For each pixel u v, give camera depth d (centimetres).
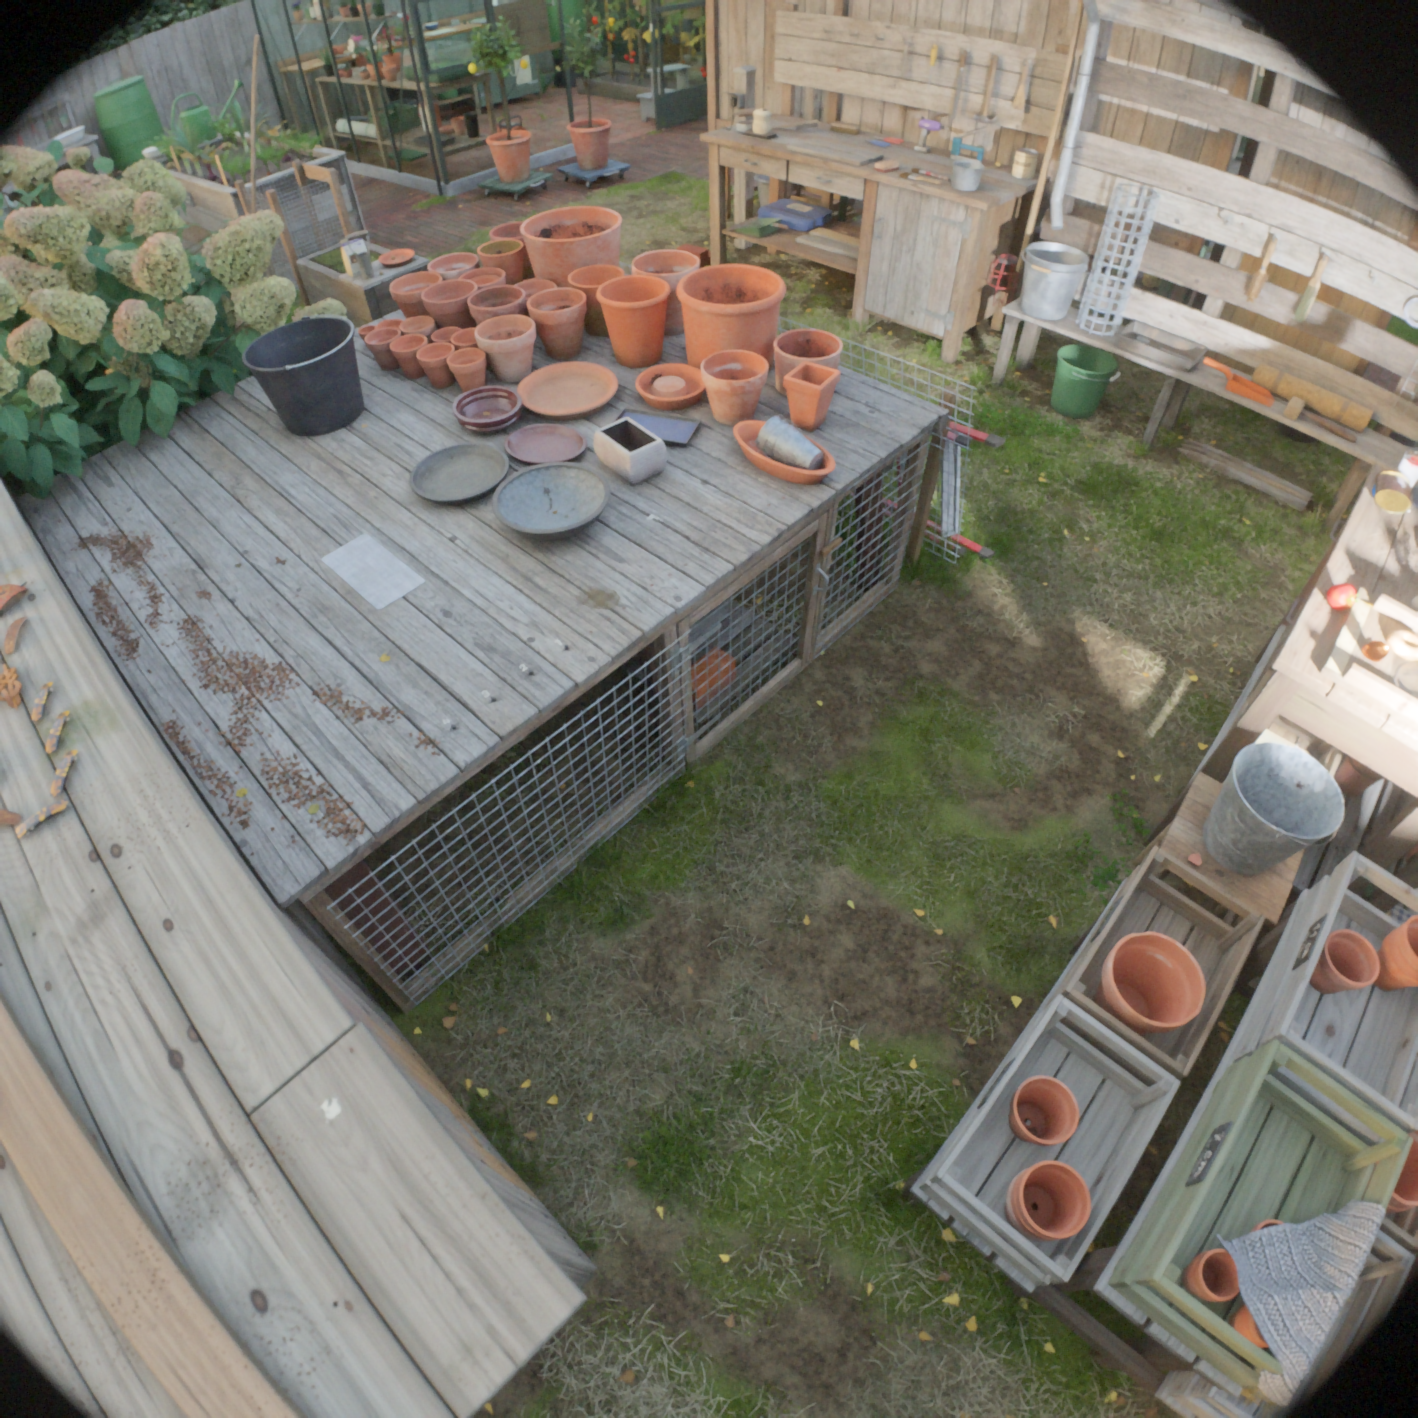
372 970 178.8
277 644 185.6
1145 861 168.5
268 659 182.6
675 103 702.6
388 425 245.8
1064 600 286.6
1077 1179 128.8
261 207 446.3
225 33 661.4
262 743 166.7
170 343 233.2
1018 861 221.4
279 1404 65.8
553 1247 121.8
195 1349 68.5
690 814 235.0
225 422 254.4
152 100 622.1
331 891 176.2
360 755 163.8
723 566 196.9
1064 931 204.7
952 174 343.4
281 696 175.0
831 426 235.2
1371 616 164.9
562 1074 190.0
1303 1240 102.8
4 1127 81.5
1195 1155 113.2
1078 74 284.8
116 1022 92.5
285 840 151.4
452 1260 76.4
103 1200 77.1
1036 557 301.4
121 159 631.6
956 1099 183.0
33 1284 72.8
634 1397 148.0
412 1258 76.5
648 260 269.2
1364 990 132.0
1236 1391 97.0
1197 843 175.9
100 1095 86.7
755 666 264.0
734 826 231.7
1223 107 258.7
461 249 524.4
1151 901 177.9
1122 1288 105.3
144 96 607.1
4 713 126.2
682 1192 171.5
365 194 632.7
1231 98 254.1
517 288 265.2
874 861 222.7
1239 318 371.3
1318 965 130.1
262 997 94.5
